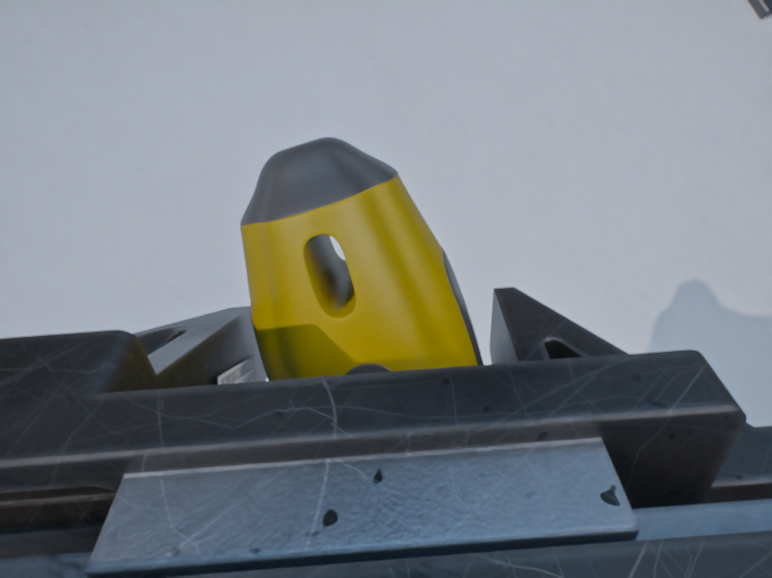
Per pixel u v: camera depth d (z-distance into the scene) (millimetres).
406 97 481
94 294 399
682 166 512
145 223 417
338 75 475
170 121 439
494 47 509
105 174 421
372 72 481
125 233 413
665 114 523
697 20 558
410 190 460
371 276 77
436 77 491
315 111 463
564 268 467
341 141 84
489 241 461
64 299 394
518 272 459
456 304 87
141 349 56
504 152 484
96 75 438
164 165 430
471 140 481
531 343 88
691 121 526
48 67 433
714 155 521
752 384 470
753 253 502
